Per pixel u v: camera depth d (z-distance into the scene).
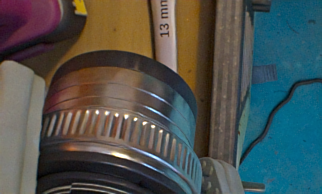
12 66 0.117
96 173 0.116
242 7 0.299
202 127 0.335
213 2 0.319
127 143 0.116
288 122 1.278
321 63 1.243
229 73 0.307
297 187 1.308
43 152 0.116
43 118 0.122
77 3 0.302
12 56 0.302
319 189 1.304
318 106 1.264
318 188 1.304
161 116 0.129
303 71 1.250
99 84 0.127
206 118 0.333
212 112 0.312
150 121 0.122
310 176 1.300
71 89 0.129
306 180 1.302
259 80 1.132
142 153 0.117
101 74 0.129
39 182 0.118
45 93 0.329
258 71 1.128
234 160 0.329
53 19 0.278
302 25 1.229
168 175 0.120
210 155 0.317
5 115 0.105
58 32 0.294
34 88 0.117
